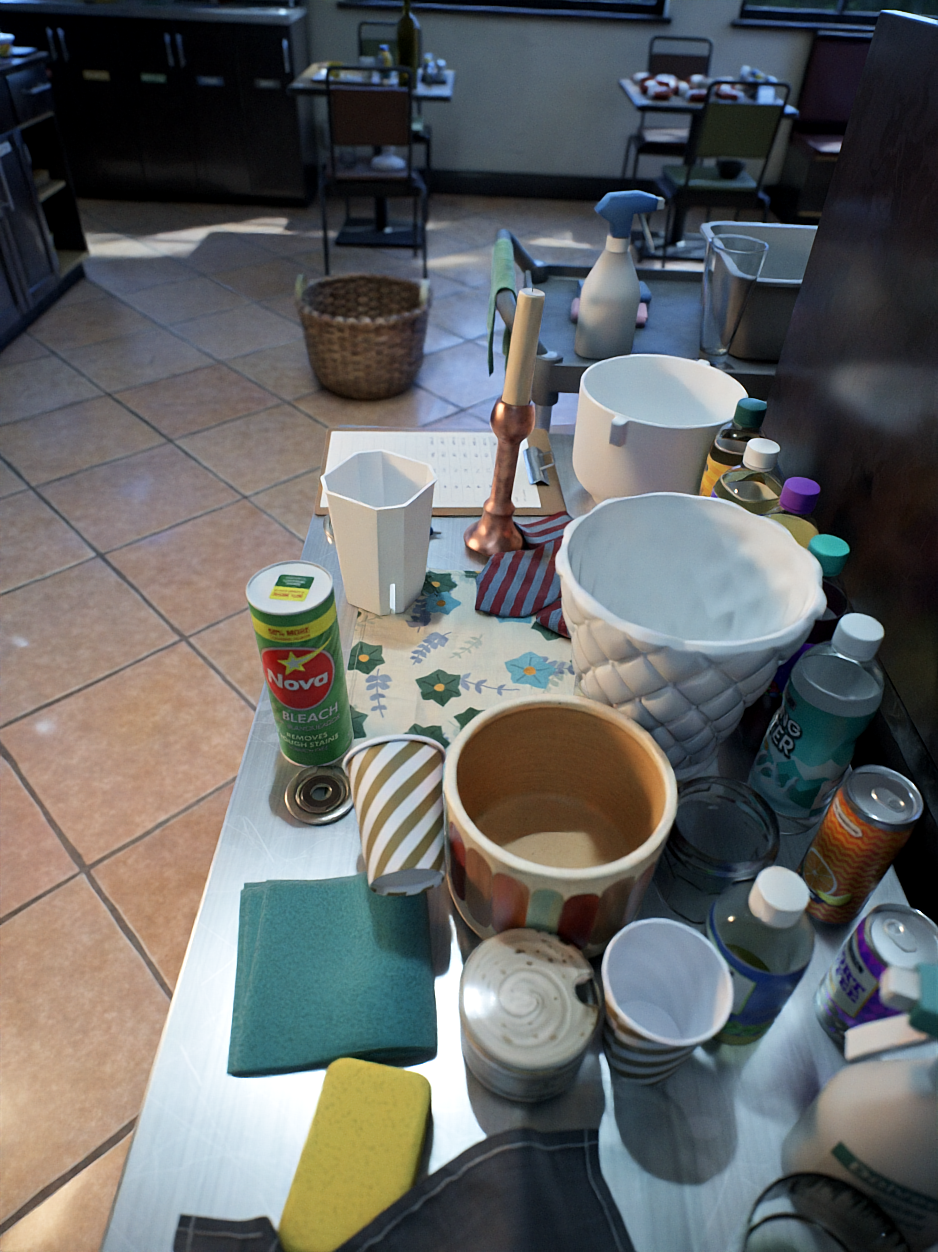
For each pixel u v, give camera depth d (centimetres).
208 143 456.4
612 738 62.7
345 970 57.7
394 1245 44.2
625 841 65.7
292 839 67.2
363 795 58.9
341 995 56.1
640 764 61.1
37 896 147.2
